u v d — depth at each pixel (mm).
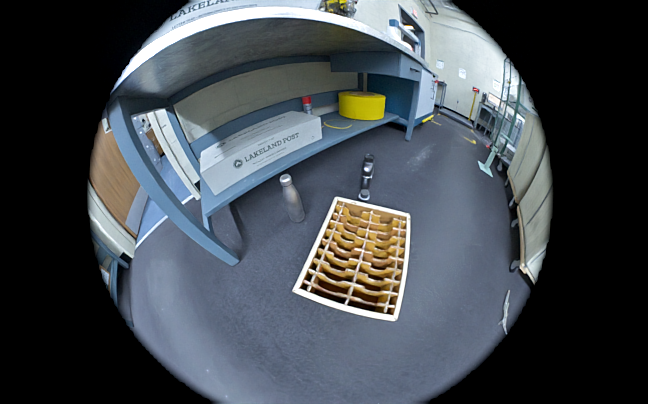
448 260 459
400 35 1085
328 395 153
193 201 880
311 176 930
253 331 354
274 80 820
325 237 559
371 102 888
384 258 529
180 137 543
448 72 1849
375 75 1122
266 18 132
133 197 709
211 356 218
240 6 87
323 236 522
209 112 663
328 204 762
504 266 282
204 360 185
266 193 859
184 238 648
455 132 1503
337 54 731
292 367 256
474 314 227
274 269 544
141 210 820
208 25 75
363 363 253
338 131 865
